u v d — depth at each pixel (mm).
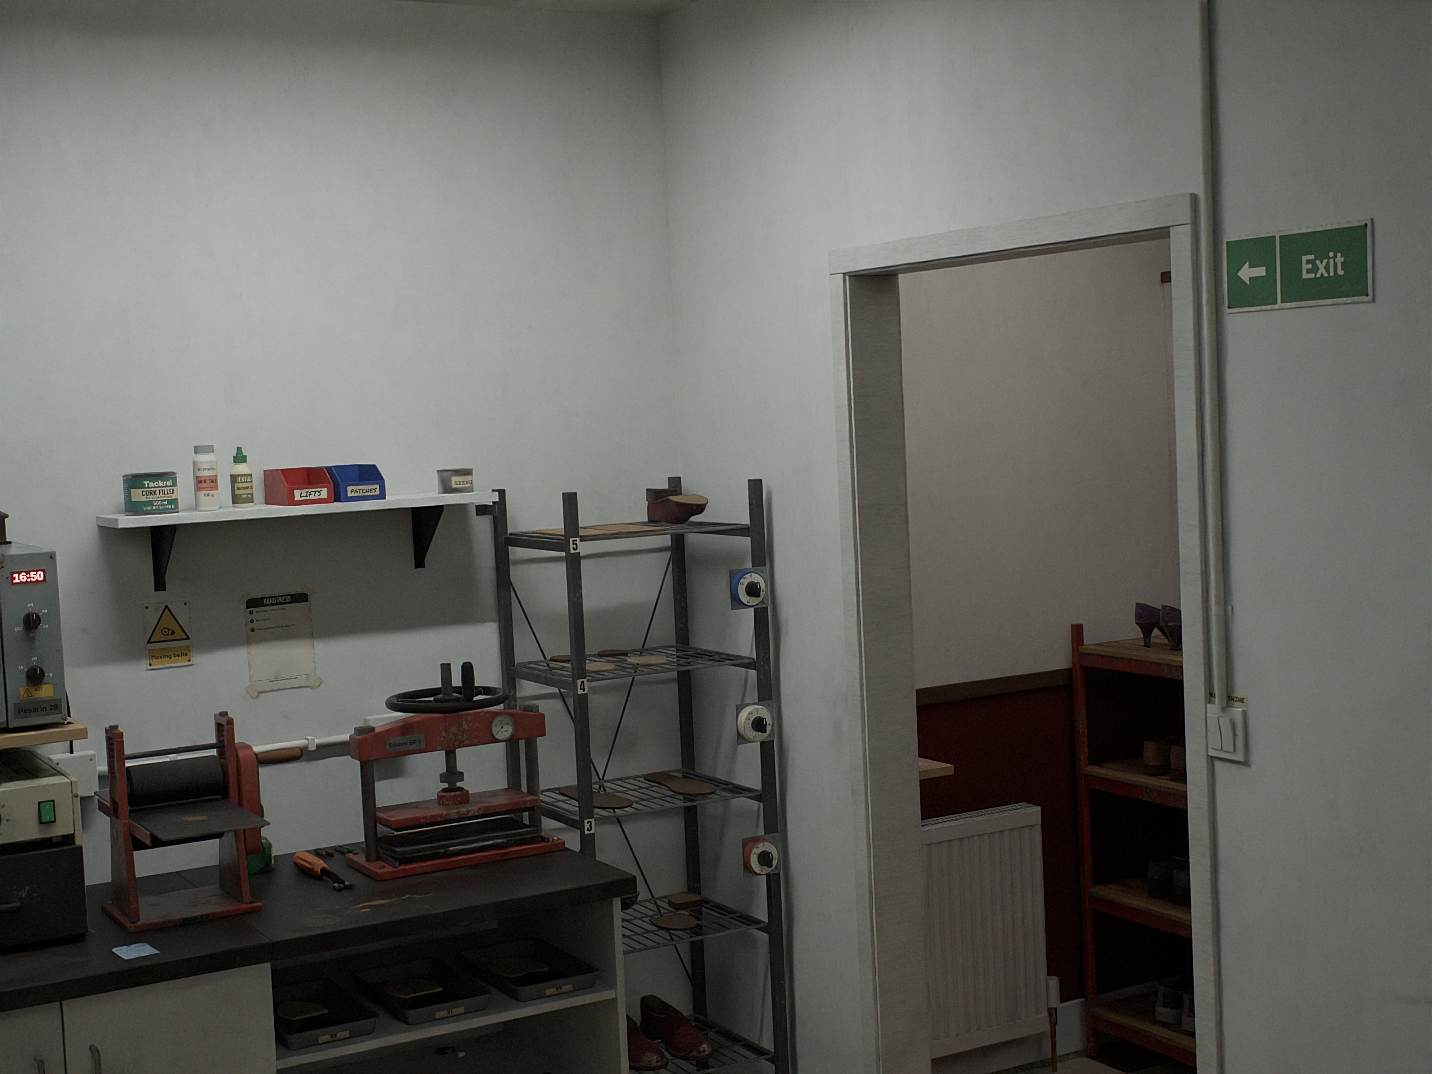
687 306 4715
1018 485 5311
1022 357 5301
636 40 4705
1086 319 5402
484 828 4244
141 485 4035
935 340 5160
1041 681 5359
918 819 4256
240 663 4297
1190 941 5592
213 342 4242
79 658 4131
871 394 4149
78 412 4111
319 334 4355
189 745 4250
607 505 4714
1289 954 3164
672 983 4850
